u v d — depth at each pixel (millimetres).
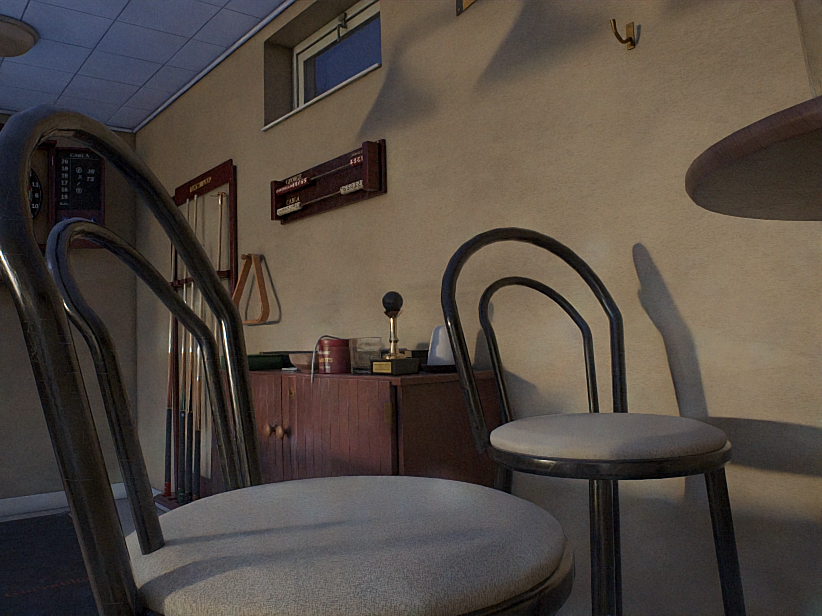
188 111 3410
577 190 1536
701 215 1305
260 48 2788
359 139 2216
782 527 1177
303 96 2784
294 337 2536
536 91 1632
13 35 2653
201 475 3229
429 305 1935
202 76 3253
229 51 2988
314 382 1757
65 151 3789
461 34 1840
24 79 3239
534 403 1629
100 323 481
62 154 3781
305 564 436
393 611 398
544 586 459
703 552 1292
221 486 2211
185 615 413
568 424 1075
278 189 2538
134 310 4033
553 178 1590
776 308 1193
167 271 3616
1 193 417
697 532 1302
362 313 2193
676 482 1339
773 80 1197
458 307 1841
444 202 1889
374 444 1550
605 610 891
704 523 1291
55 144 3712
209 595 413
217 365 691
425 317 1948
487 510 560
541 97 1620
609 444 923
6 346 3593
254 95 2824
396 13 2069
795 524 1160
